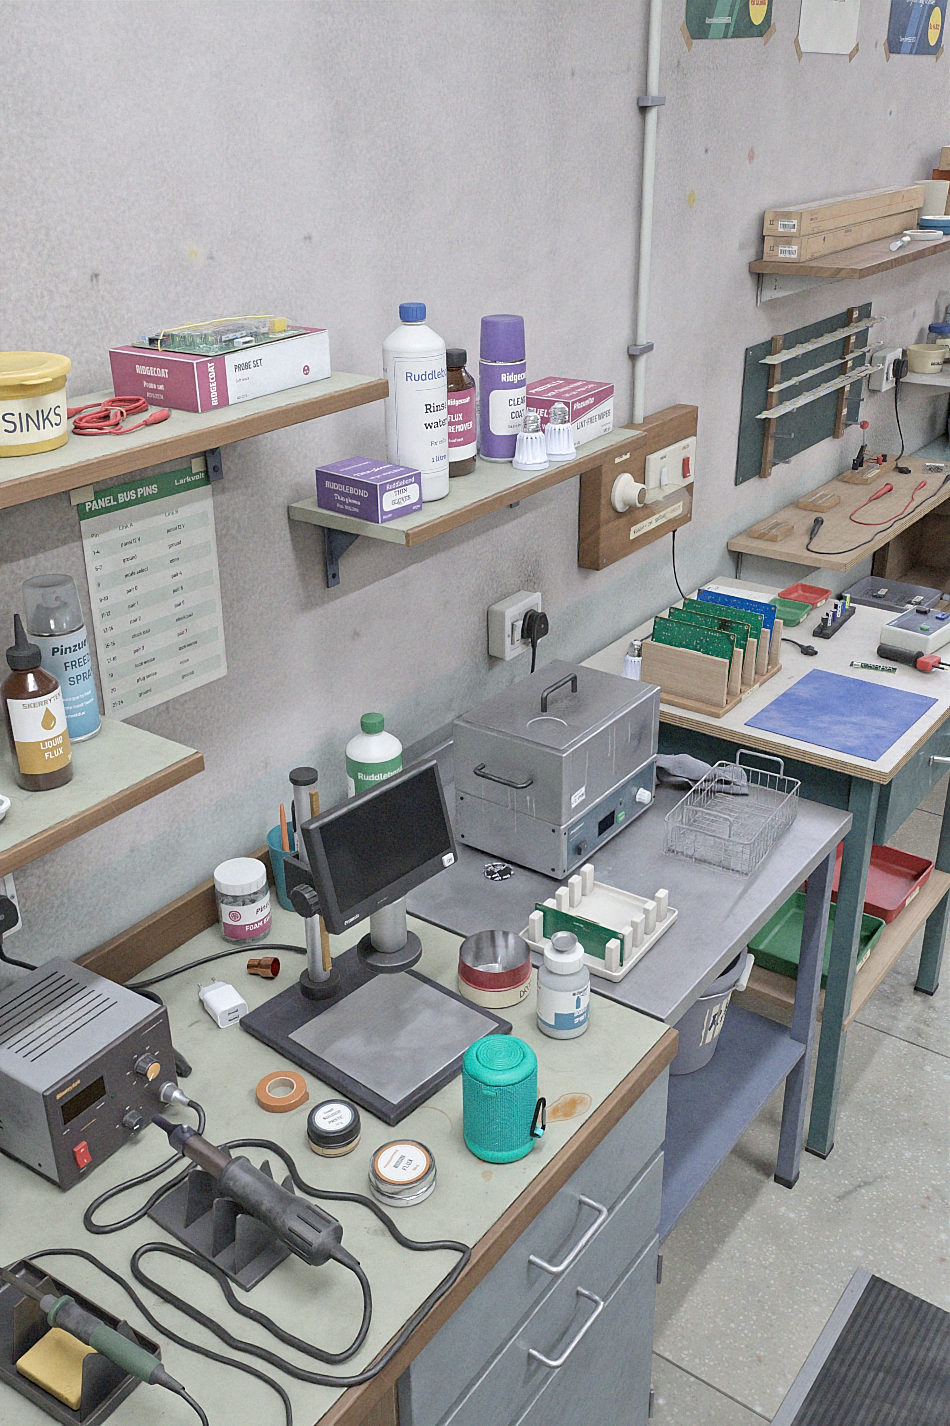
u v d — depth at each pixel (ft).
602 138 6.665
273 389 4.476
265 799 5.809
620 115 6.745
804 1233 7.246
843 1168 7.665
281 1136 4.511
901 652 7.638
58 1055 4.275
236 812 5.674
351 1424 3.645
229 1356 3.750
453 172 5.795
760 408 8.972
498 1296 4.254
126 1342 3.534
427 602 6.430
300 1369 3.682
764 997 7.576
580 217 6.680
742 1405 6.332
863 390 10.517
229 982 5.279
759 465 9.196
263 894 5.569
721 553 9.095
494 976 5.034
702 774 6.648
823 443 10.112
